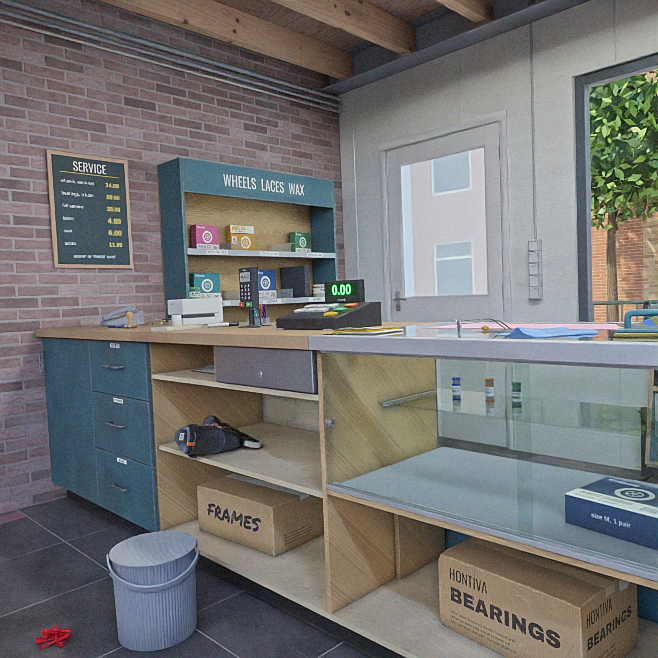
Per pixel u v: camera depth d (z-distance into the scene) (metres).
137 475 2.558
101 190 3.461
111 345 2.649
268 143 4.354
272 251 4.032
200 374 2.365
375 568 1.910
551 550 1.264
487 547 1.700
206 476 2.634
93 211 3.429
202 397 2.615
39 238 3.246
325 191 4.384
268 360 1.880
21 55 3.170
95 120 3.454
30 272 3.213
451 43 3.934
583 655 1.373
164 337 2.256
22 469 3.195
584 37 3.461
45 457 3.280
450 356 1.357
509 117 3.822
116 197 3.525
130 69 3.600
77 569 2.421
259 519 2.216
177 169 3.553
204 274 3.877
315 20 4.017
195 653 1.807
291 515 2.235
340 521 1.794
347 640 1.819
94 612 2.074
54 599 2.179
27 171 3.197
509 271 3.880
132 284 3.626
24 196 3.187
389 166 4.537
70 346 2.977
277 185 4.062
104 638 1.909
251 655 1.785
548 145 3.655
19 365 3.180
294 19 3.990
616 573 1.175
